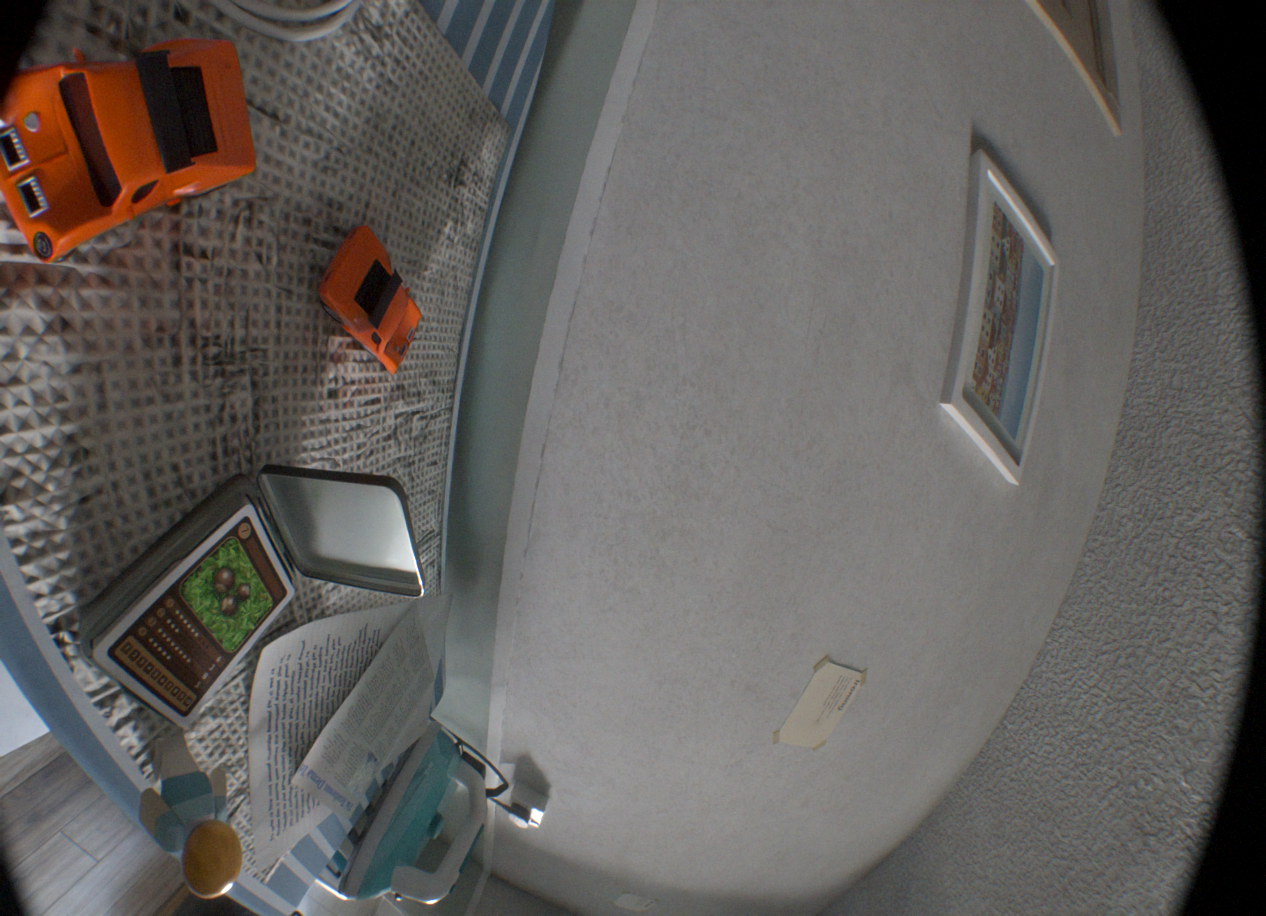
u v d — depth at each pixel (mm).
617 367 327
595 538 371
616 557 371
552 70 257
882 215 214
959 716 294
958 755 307
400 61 93
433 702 378
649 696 405
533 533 388
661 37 223
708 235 277
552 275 319
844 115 196
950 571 267
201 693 53
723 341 298
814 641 338
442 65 120
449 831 740
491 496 390
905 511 277
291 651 130
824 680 344
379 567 151
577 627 403
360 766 210
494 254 325
